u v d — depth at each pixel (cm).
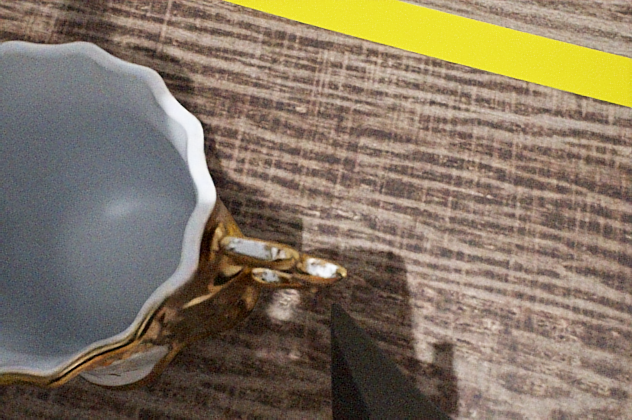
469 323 16.8
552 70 18.9
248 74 18.8
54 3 19.4
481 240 17.4
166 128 11.2
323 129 18.3
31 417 16.0
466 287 17.1
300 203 17.7
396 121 18.4
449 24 19.3
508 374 16.4
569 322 16.8
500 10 19.5
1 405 16.1
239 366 16.4
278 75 18.8
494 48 19.1
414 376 16.4
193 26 19.3
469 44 19.1
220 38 19.2
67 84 11.4
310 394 16.2
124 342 9.2
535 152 18.2
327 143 18.2
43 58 10.7
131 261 16.0
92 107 12.3
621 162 18.1
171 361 16.4
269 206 17.7
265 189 17.8
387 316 16.8
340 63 19.0
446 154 18.1
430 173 18.0
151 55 19.0
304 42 19.2
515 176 18.0
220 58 19.0
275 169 18.0
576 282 17.1
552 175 18.0
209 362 16.4
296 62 19.0
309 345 16.6
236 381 16.3
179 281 9.4
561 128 18.4
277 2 19.5
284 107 18.5
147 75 10.5
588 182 17.9
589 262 17.3
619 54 19.1
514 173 18.0
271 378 16.3
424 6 19.5
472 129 18.4
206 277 10.7
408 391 8.9
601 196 17.8
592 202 17.8
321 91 18.7
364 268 17.2
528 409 16.2
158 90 10.4
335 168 18.0
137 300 15.7
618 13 19.5
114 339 9.2
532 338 16.7
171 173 15.4
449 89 18.7
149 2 19.5
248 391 16.2
